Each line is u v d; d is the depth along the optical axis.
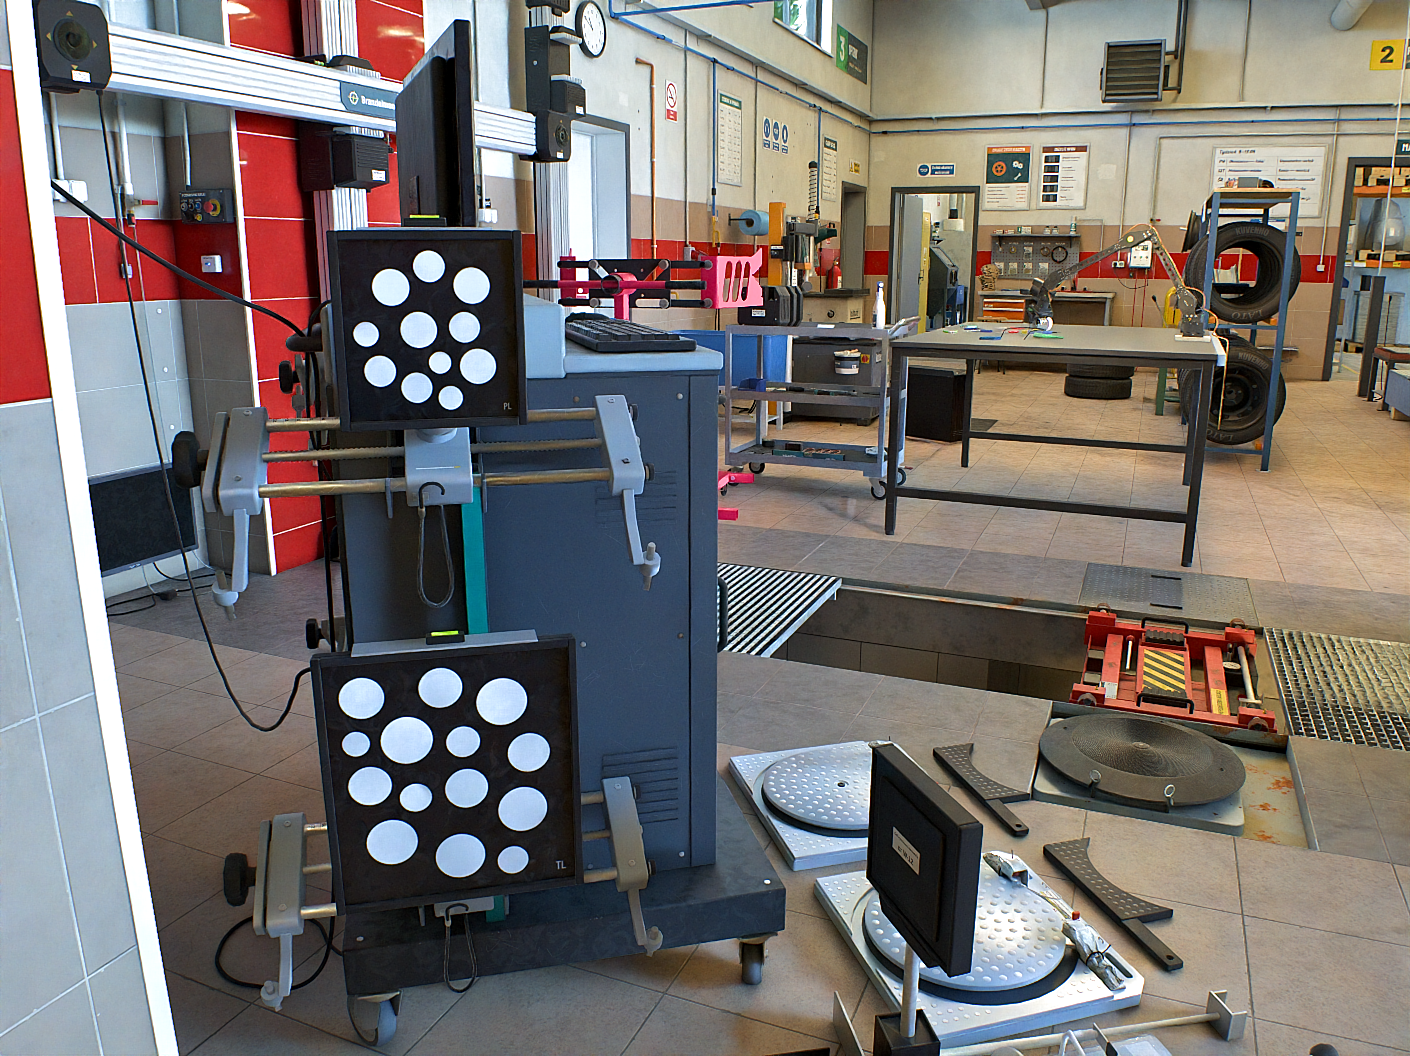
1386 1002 1.673
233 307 3.827
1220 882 2.027
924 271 14.285
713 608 1.617
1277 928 1.878
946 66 12.090
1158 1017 1.656
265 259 3.861
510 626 1.544
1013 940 1.782
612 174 7.112
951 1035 1.592
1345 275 16.077
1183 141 11.296
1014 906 1.879
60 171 3.406
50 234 0.951
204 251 3.825
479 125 4.512
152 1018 1.139
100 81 2.804
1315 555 4.359
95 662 1.040
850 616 4.038
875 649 4.027
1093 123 11.613
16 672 0.964
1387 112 10.477
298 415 1.958
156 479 3.816
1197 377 5.613
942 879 1.258
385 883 1.250
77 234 3.509
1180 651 3.370
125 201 3.624
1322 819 2.255
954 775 2.465
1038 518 4.996
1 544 0.939
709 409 1.541
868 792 2.296
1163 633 3.465
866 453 5.622
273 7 3.759
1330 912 1.922
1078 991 1.677
